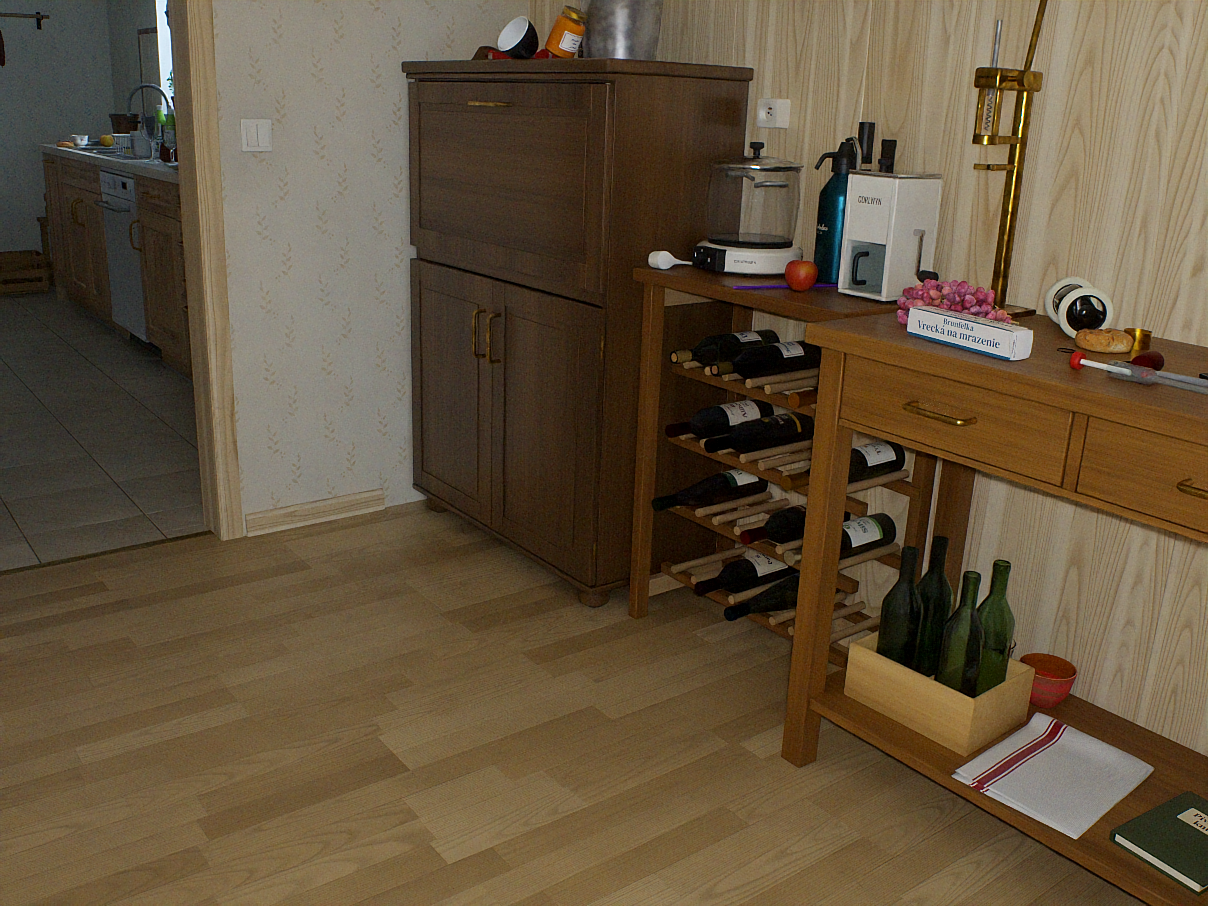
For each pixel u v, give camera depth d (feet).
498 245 9.082
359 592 9.168
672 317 8.566
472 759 6.909
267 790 6.507
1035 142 6.636
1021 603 7.221
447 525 10.674
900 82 7.343
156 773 6.616
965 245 7.145
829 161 7.935
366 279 10.309
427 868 5.903
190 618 8.592
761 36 8.261
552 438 8.878
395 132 10.096
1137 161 6.155
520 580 9.518
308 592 9.129
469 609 8.942
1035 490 7.012
